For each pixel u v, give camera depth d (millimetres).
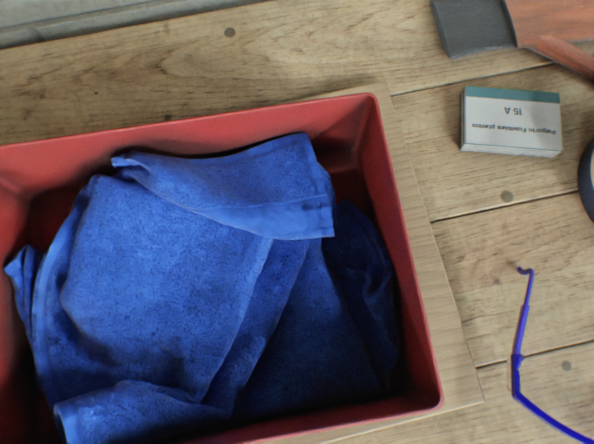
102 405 309
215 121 348
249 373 360
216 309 358
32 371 386
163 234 368
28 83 479
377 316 363
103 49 489
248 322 370
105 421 306
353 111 369
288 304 388
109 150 365
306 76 483
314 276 383
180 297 360
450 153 464
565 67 488
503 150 456
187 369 352
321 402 365
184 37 493
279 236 365
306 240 385
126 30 495
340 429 384
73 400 308
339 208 422
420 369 334
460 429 402
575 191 462
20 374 369
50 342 365
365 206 427
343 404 377
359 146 426
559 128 451
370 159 389
